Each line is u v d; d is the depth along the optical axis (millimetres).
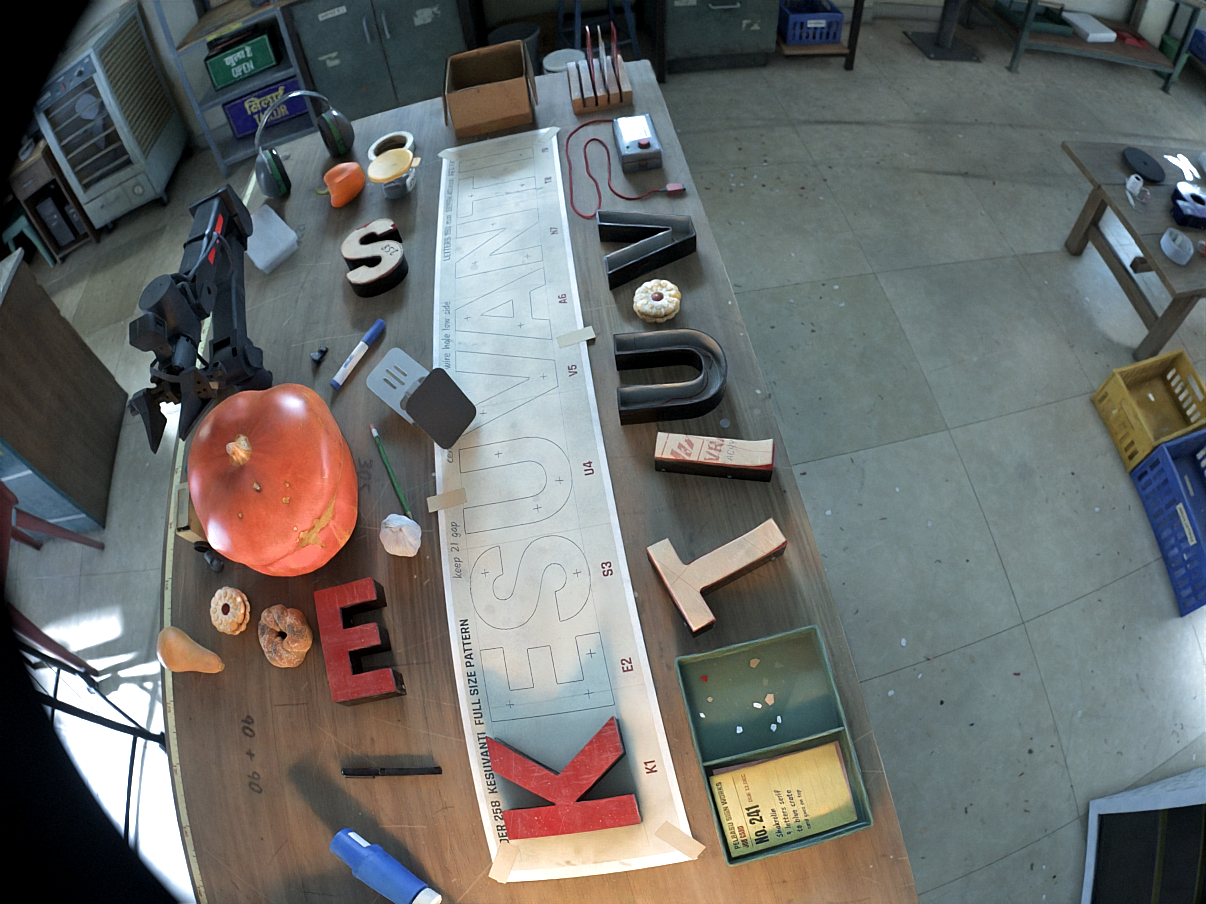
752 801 648
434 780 647
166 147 2346
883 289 2117
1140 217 1676
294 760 633
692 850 616
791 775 666
